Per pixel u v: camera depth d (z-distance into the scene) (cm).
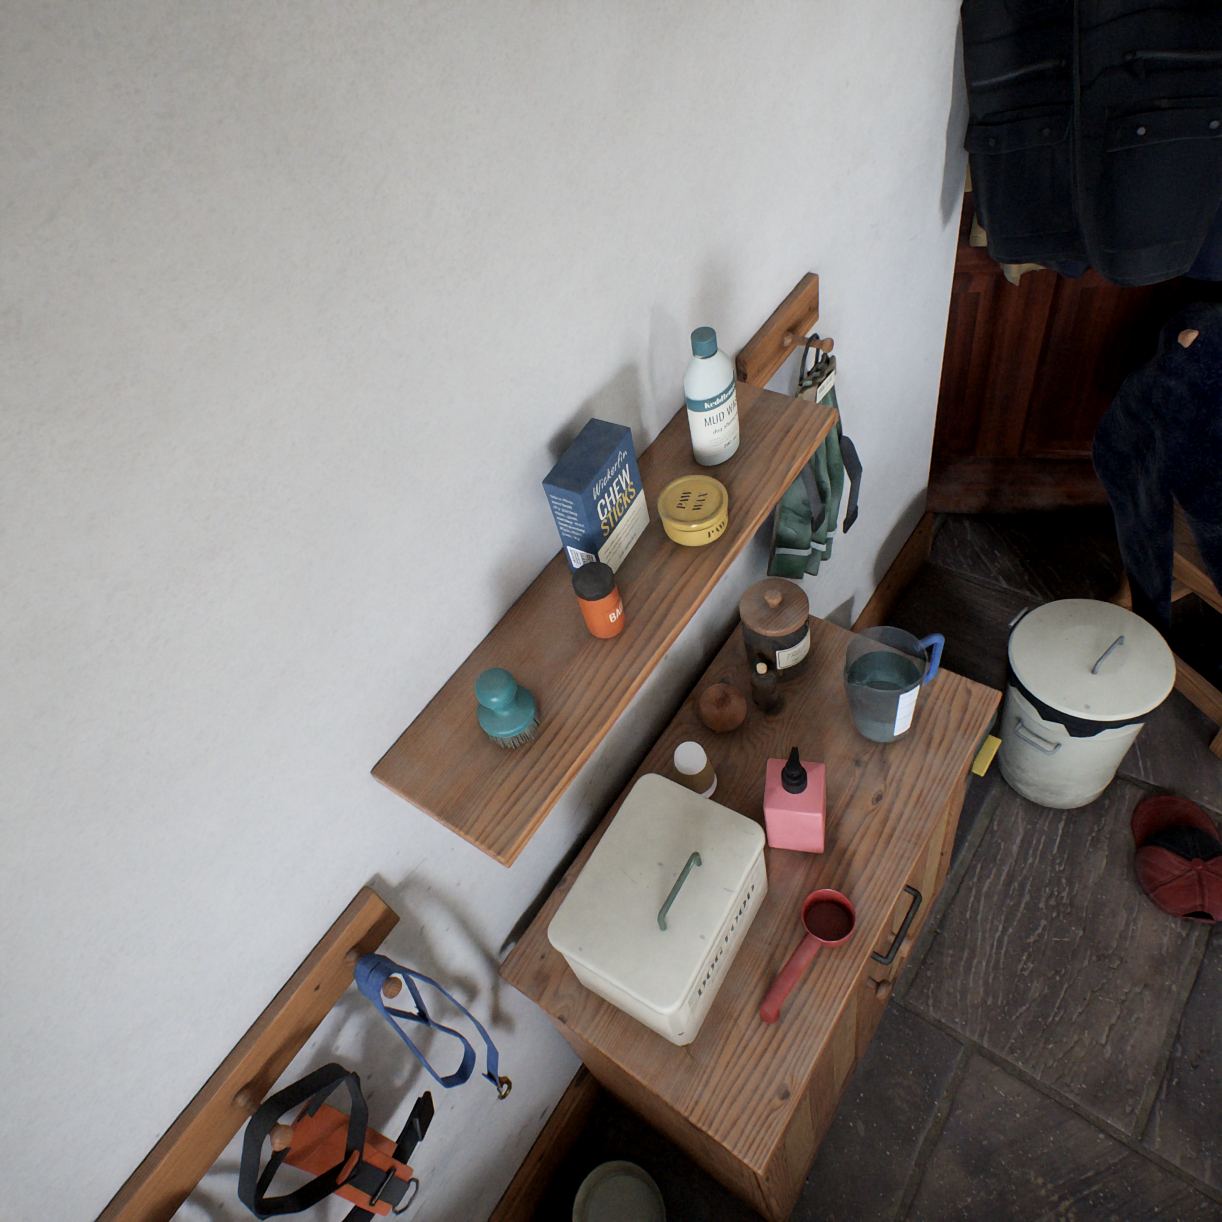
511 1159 170.4
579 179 91.1
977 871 209.6
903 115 147.3
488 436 93.5
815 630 158.4
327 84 66.4
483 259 84.3
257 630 78.4
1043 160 153.2
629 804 126.0
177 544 69.4
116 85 55.8
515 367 93.1
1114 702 180.4
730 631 167.1
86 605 65.5
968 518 270.7
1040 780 207.7
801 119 122.0
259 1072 97.5
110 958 78.7
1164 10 131.9
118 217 58.3
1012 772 214.8
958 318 222.9
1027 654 189.9
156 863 78.9
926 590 257.8
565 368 99.9
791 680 153.3
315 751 89.5
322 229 69.9
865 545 217.3
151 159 58.7
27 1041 75.2
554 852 140.3
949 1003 194.7
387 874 106.7
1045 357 226.7
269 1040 96.9
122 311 60.4
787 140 121.0
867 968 144.0
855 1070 182.8
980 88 154.0
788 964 123.1
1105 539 257.4
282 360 71.1
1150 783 215.1
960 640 246.3
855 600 227.4
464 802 92.8
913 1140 181.8
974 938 201.3
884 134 144.2
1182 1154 173.7
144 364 62.7
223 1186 102.9
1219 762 215.0
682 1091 119.7
